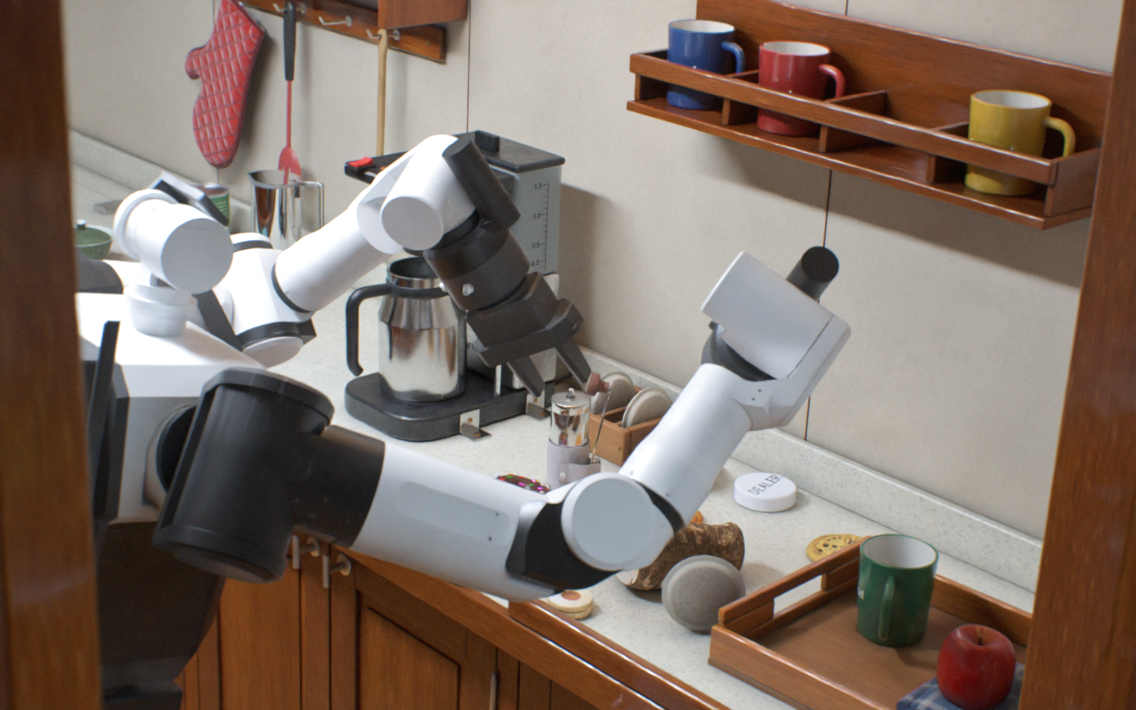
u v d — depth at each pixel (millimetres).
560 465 2254
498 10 2589
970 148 1896
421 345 2413
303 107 2996
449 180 1828
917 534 2202
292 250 1939
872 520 2251
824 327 1603
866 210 2176
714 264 2380
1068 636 1425
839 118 2015
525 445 2420
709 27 2256
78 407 722
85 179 3489
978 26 2007
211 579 1597
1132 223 1308
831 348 1587
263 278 1949
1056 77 1932
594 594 2048
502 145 2471
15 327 694
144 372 1496
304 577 2377
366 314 2861
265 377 1426
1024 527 2103
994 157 1877
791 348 1593
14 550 722
